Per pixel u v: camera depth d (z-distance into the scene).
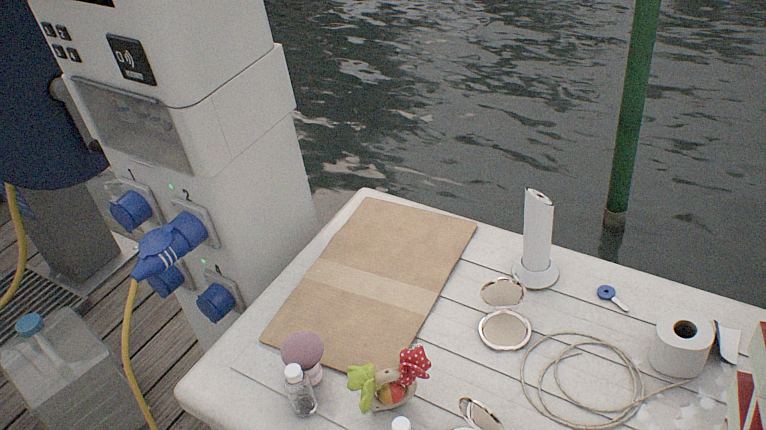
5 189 1.722
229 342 0.956
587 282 0.955
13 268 1.957
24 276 1.928
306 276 1.028
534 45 3.614
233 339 0.959
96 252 1.913
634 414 0.788
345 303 0.975
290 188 1.157
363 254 1.048
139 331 1.747
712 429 0.761
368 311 0.957
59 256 1.840
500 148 2.923
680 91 3.091
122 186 1.148
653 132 2.873
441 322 0.932
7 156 1.300
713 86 3.089
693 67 3.239
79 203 1.816
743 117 2.875
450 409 0.824
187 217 1.058
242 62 0.965
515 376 0.849
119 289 1.879
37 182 1.371
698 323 0.802
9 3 1.220
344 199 2.782
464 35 3.812
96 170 1.487
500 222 2.552
